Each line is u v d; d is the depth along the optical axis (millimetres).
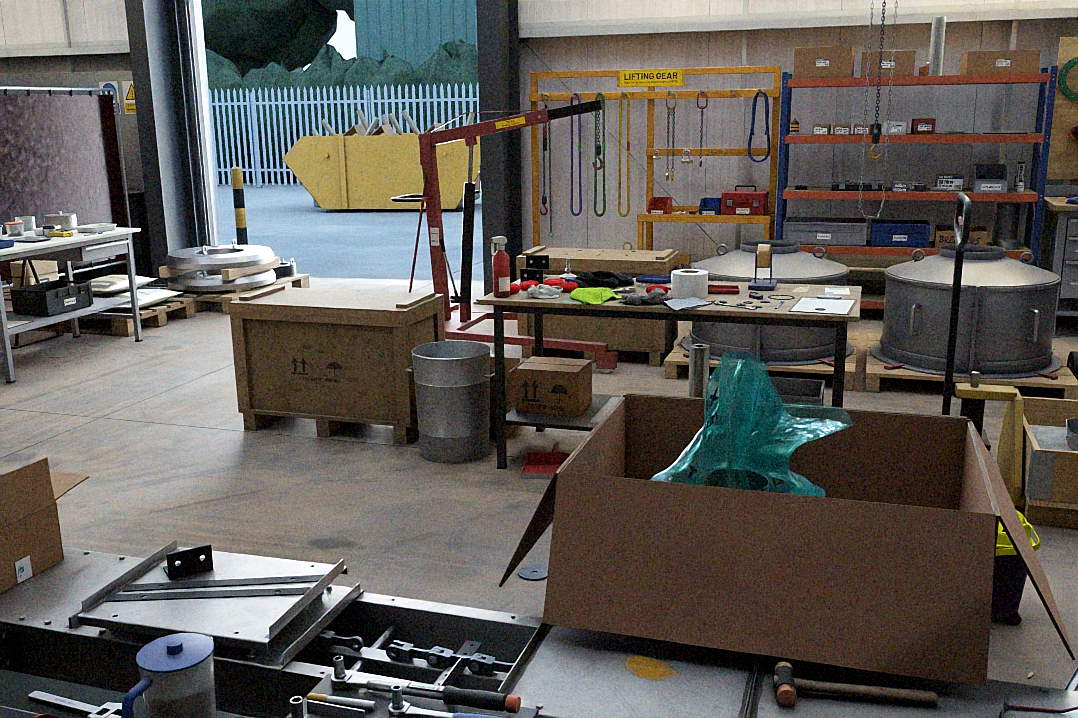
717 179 8325
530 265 4856
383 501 4216
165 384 6095
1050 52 7384
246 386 5131
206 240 9832
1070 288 6866
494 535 3863
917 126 7260
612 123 8483
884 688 2080
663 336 6283
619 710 2066
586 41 8391
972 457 2573
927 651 2095
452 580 3498
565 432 5079
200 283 8252
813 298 4241
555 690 2141
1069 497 3789
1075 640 3049
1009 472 4078
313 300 5060
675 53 8195
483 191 8273
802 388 4513
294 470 4597
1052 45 7370
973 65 7022
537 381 4617
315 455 4794
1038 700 2080
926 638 2095
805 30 7857
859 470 2859
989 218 7766
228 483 4448
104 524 4022
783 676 2106
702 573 2246
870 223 8040
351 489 4355
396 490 4336
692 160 7988
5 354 6134
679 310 4101
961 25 7520
